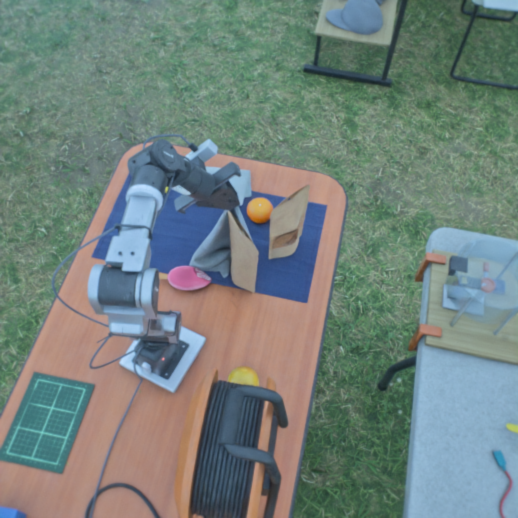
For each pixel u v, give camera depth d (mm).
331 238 1420
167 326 1072
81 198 2374
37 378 1208
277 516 1085
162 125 2603
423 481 1127
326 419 1927
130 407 1185
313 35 2960
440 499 1110
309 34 2969
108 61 2797
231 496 893
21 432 1149
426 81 2806
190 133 2583
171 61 2809
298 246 1403
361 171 2498
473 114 2702
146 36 2920
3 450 1129
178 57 2845
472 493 1118
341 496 1801
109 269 849
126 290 834
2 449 1130
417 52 2922
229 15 3030
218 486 889
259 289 1337
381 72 2835
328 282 1354
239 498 893
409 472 1151
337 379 2001
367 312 2141
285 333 1282
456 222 2371
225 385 985
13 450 1130
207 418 914
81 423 1164
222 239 1328
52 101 2660
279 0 3088
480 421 1192
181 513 896
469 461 1149
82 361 1233
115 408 1183
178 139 2561
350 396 1958
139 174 946
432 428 1182
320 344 1272
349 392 1978
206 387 936
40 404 1179
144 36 2920
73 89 2705
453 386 1230
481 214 2397
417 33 3001
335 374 2010
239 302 1319
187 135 2576
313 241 1410
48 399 1185
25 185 2400
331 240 1417
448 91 2779
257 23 3002
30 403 1180
